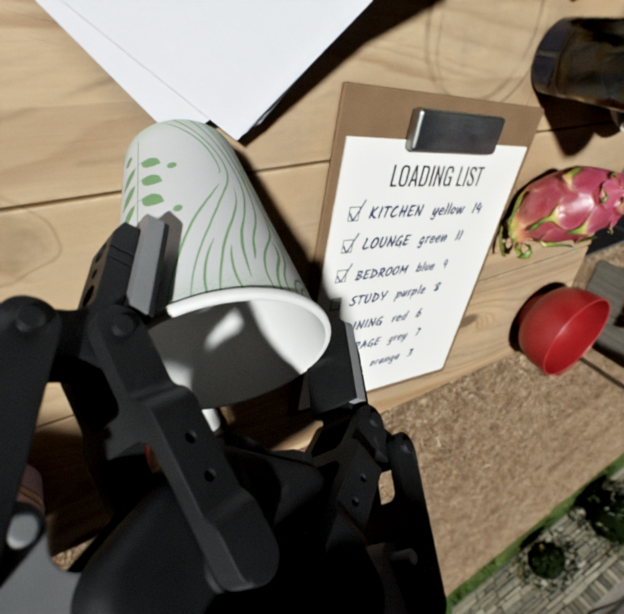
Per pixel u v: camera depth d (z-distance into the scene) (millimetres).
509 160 414
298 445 504
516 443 3318
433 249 428
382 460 161
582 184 402
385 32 293
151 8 192
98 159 249
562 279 610
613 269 2292
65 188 248
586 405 3739
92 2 187
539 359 556
